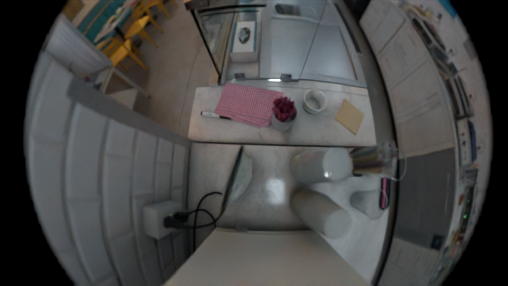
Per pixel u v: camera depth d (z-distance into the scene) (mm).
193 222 450
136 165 248
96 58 746
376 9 1186
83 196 109
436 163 697
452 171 483
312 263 230
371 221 426
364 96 622
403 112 1175
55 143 66
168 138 370
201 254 253
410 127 1081
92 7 793
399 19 866
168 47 1763
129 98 1347
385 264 1015
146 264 208
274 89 634
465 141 357
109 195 166
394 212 1208
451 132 526
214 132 601
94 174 140
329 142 580
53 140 62
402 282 551
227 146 503
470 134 300
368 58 1644
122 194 199
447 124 573
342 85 635
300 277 188
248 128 601
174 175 400
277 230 440
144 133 274
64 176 78
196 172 486
